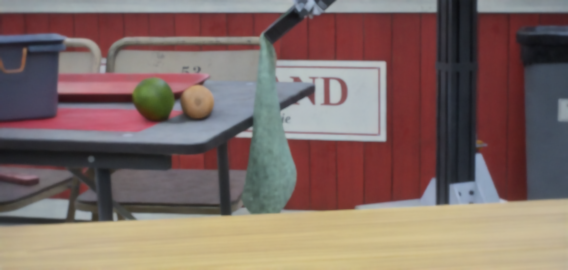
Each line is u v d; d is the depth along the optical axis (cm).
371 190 392.8
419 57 380.6
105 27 408.2
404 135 386.5
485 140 379.6
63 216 424.2
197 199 261.1
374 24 382.7
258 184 197.9
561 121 340.5
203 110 195.4
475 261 114.5
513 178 379.4
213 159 406.1
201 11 396.5
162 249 121.0
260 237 125.2
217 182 279.2
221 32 397.2
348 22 384.9
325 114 391.9
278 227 129.4
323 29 387.5
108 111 207.6
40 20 414.3
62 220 429.1
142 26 404.4
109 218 187.6
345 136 391.3
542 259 114.8
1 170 298.5
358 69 386.1
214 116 200.4
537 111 341.8
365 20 383.2
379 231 126.9
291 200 401.0
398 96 384.7
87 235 127.3
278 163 197.6
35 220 432.1
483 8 371.2
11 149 186.7
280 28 196.7
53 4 410.6
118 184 278.8
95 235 127.2
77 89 237.7
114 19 406.8
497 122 377.6
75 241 124.8
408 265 113.5
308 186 398.5
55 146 180.2
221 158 245.2
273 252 119.1
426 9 376.1
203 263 115.4
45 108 199.0
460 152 231.2
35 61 196.3
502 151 378.8
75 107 214.2
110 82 248.3
